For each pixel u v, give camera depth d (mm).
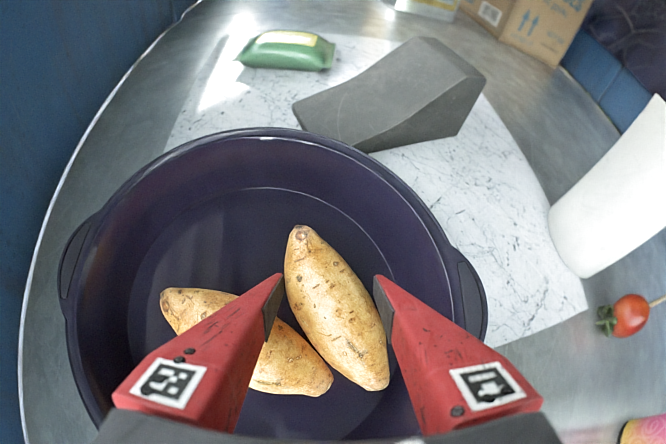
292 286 160
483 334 152
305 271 157
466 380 64
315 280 154
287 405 162
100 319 139
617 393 176
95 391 102
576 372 193
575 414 168
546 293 237
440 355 79
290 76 356
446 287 172
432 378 70
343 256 225
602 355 204
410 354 90
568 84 715
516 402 52
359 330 145
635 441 104
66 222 197
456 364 73
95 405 95
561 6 522
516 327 214
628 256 298
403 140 294
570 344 210
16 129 120
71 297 122
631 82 515
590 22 581
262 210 236
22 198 145
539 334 213
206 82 331
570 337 214
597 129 552
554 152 386
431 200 273
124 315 166
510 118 406
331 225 238
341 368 148
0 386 65
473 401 56
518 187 311
